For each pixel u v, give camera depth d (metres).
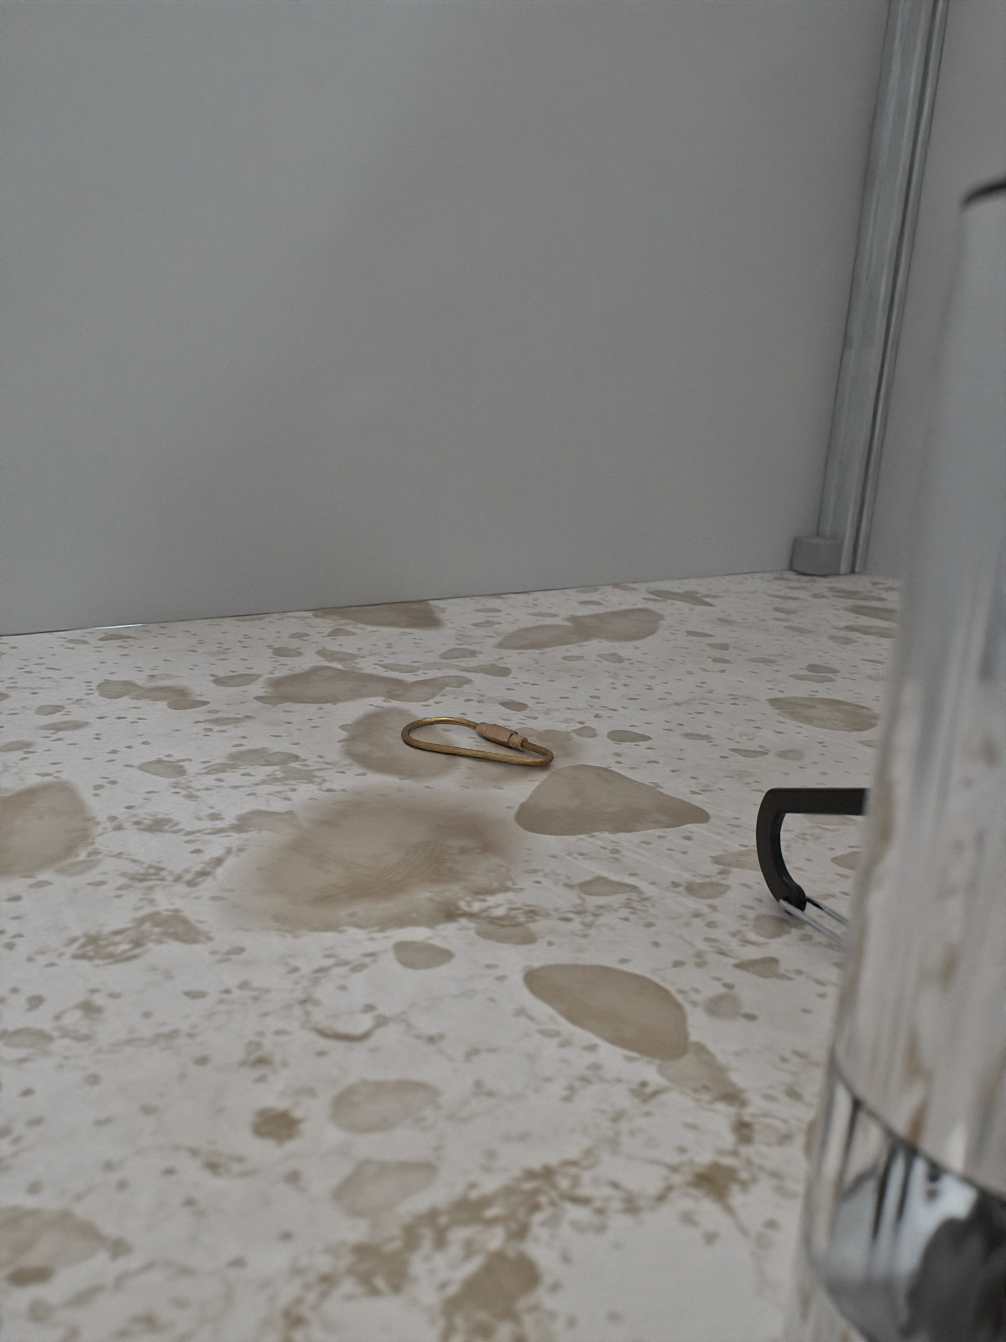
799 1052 0.254
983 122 0.813
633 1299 0.183
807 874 0.347
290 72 0.573
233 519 0.614
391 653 0.573
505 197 0.669
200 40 0.543
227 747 0.423
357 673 0.533
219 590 0.619
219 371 0.589
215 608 0.620
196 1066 0.235
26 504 0.547
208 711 0.463
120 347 0.555
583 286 0.720
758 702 0.531
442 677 0.536
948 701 0.118
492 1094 0.232
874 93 0.841
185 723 0.446
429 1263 0.188
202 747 0.421
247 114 0.565
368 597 0.678
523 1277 0.186
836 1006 0.144
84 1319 0.172
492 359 0.691
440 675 0.539
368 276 0.627
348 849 0.343
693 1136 0.224
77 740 0.419
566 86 0.676
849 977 0.138
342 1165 0.209
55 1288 0.178
